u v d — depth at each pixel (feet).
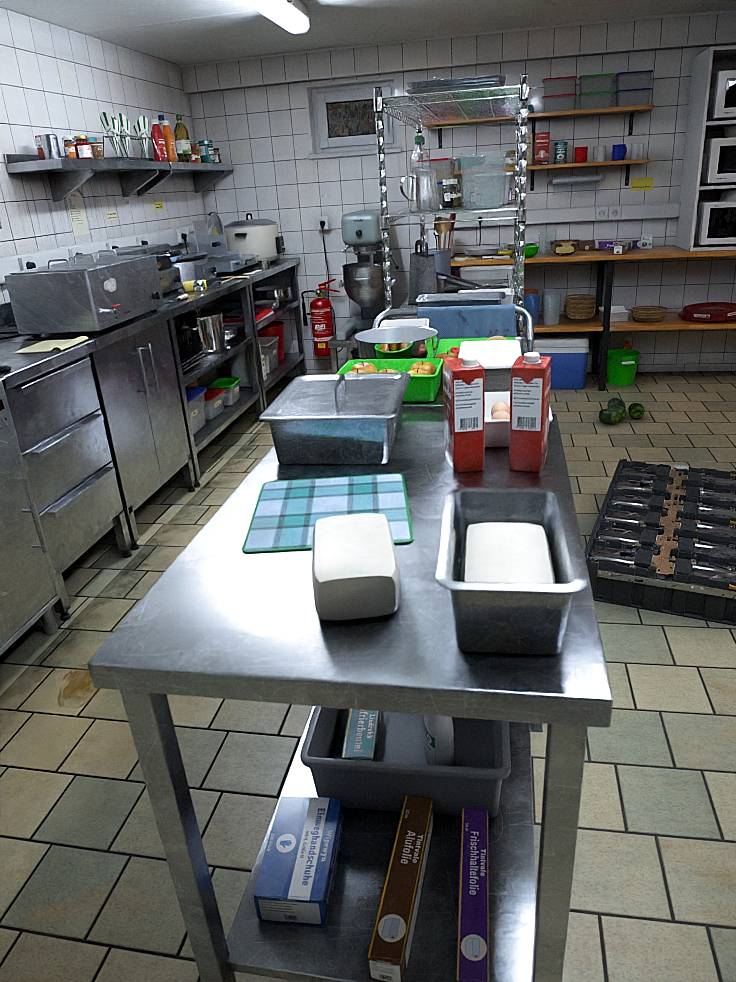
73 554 8.301
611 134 14.442
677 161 14.424
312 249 16.551
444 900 3.876
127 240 12.962
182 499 11.152
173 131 14.946
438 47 14.131
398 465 4.352
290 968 3.579
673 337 15.894
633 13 12.947
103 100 12.301
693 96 13.575
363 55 14.435
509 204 8.796
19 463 7.115
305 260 16.689
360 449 4.350
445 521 2.875
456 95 7.543
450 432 4.131
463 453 4.132
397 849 3.987
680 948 4.237
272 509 3.851
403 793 4.359
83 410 8.330
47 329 8.594
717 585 7.126
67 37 11.217
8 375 6.899
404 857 3.935
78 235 11.688
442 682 2.450
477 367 3.957
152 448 10.006
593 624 2.704
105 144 12.409
